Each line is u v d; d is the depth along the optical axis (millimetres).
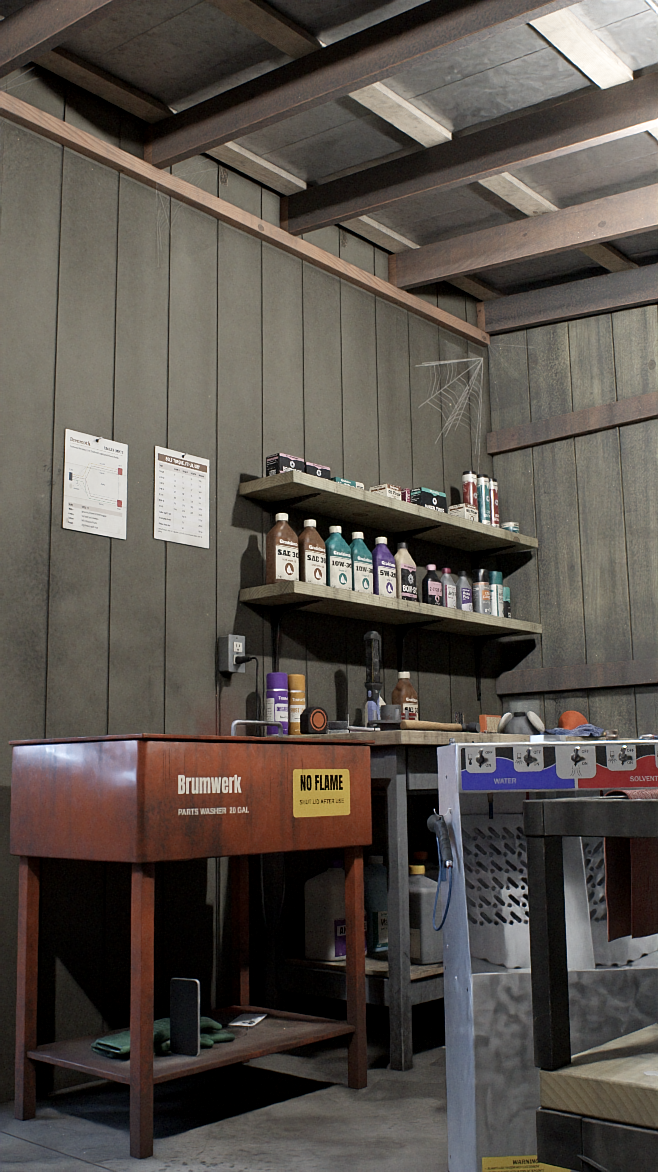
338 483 3622
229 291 3696
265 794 2681
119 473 3252
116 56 3151
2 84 3109
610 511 4383
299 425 3876
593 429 4436
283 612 3636
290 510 3788
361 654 3973
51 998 2873
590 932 2039
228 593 3525
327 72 2982
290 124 3481
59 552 3067
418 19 2788
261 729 3559
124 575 3225
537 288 4705
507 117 3355
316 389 3967
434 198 3932
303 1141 2421
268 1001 3341
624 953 2217
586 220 3815
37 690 2960
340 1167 2252
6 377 3006
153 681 3257
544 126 3236
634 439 4350
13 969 2803
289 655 3697
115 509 3224
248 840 2621
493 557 4691
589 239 3798
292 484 3492
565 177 3713
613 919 1271
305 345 3952
